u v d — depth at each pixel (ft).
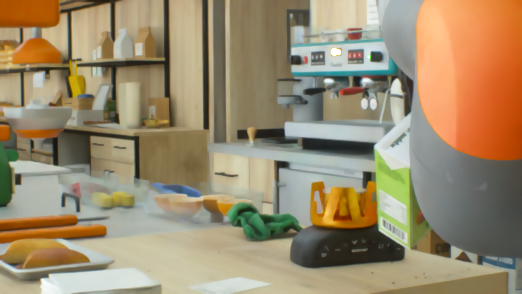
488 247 2.559
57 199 7.568
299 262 4.726
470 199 2.410
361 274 4.509
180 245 5.368
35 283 4.333
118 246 5.341
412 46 2.643
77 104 23.130
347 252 4.730
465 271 4.545
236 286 4.246
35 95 29.345
